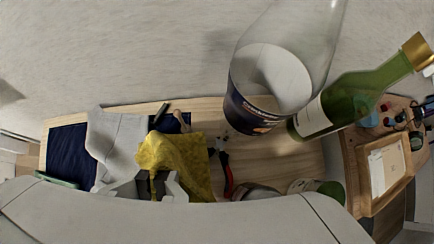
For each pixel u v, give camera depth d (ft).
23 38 0.221
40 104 0.735
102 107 1.086
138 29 0.497
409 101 1.209
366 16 0.400
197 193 0.544
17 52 0.248
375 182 0.796
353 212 0.759
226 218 0.170
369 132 0.940
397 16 0.309
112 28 0.447
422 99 1.387
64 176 0.816
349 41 0.593
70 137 0.908
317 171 1.018
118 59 0.633
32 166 2.765
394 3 0.254
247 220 0.166
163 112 1.005
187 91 1.080
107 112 0.986
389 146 0.886
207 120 1.050
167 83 0.942
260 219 0.167
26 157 2.777
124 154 0.894
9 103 0.494
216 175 0.959
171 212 0.172
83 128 0.942
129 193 0.272
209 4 0.449
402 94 1.237
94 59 0.574
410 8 0.217
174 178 0.308
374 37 0.510
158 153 0.430
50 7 0.210
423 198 2.534
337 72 0.912
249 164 0.995
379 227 3.252
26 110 0.712
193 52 0.704
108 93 0.909
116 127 0.962
